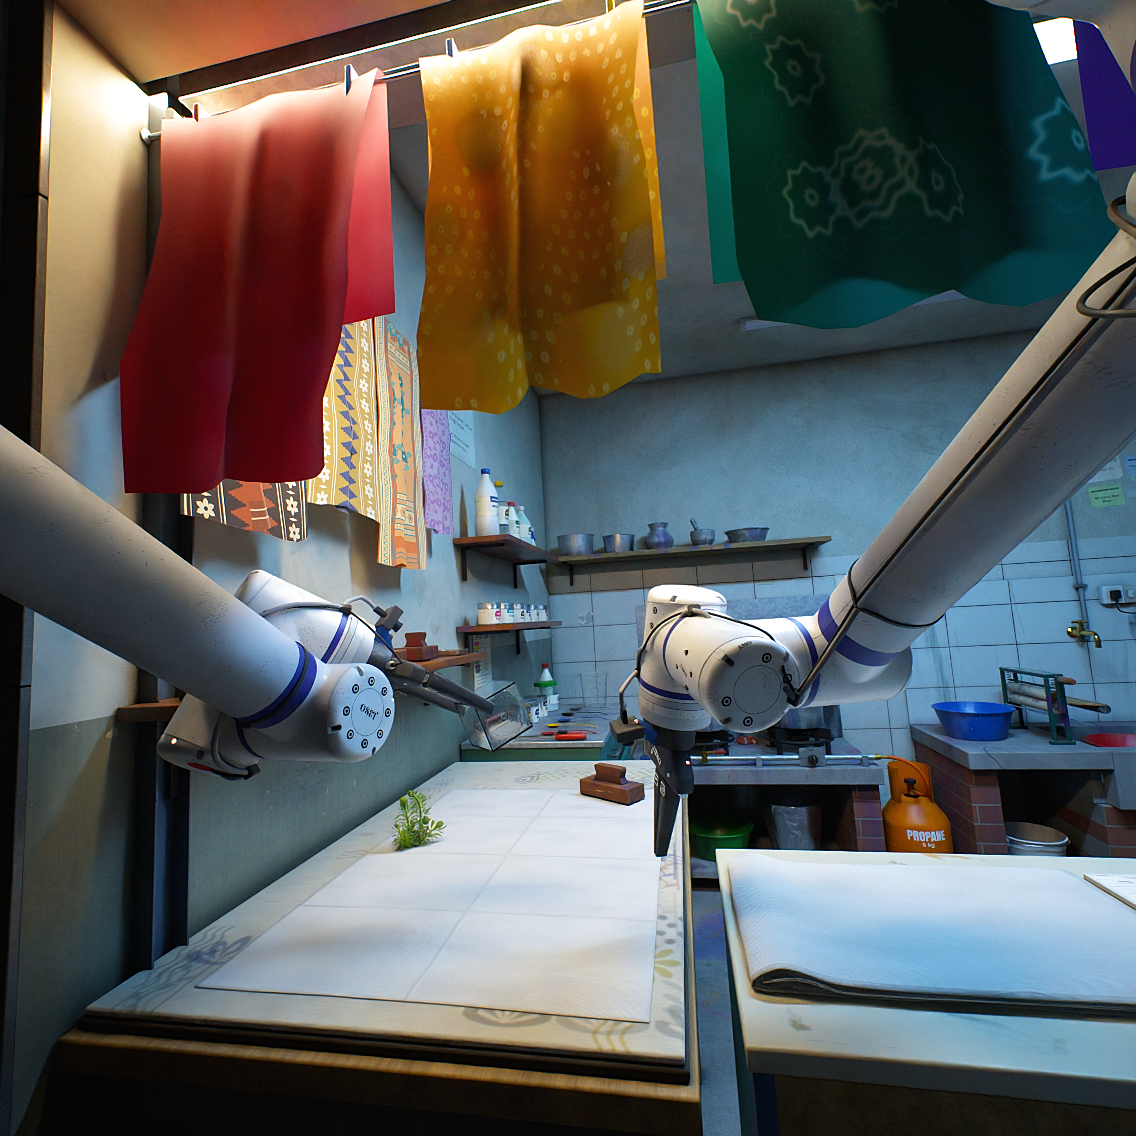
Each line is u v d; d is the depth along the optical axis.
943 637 2.892
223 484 0.864
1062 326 0.355
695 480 3.213
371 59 0.833
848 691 0.603
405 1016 0.624
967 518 0.433
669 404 3.280
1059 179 0.575
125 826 0.754
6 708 0.647
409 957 0.733
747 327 2.670
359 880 0.967
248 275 0.752
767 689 0.562
